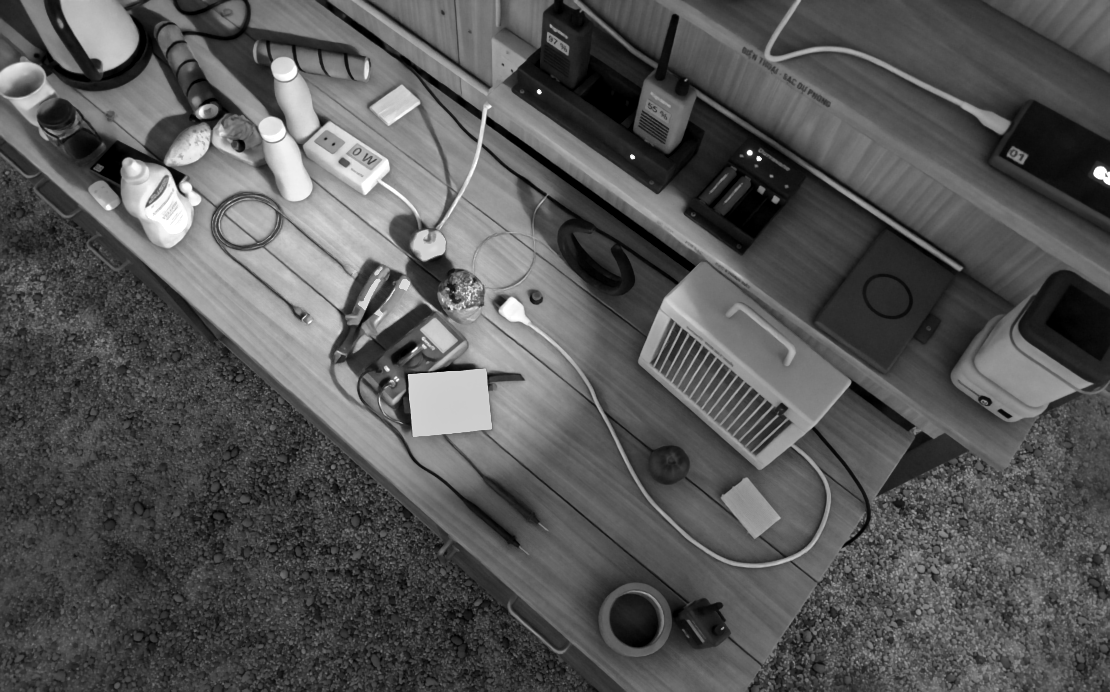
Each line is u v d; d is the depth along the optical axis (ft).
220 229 4.568
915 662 6.449
